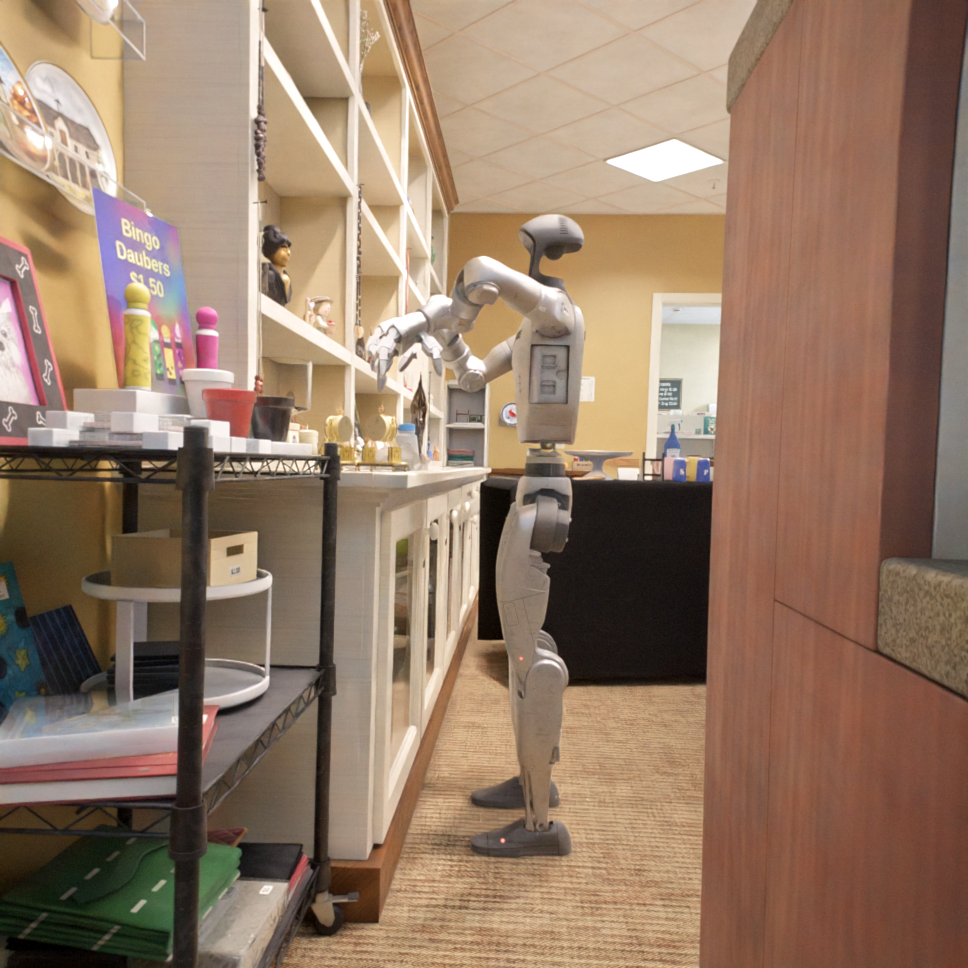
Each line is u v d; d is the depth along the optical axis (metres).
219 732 1.081
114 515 1.460
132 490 1.413
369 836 1.510
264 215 2.191
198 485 0.819
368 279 3.250
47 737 0.883
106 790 0.855
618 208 7.049
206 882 1.157
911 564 0.287
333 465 1.389
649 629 3.059
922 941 0.270
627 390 7.252
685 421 9.063
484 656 3.471
